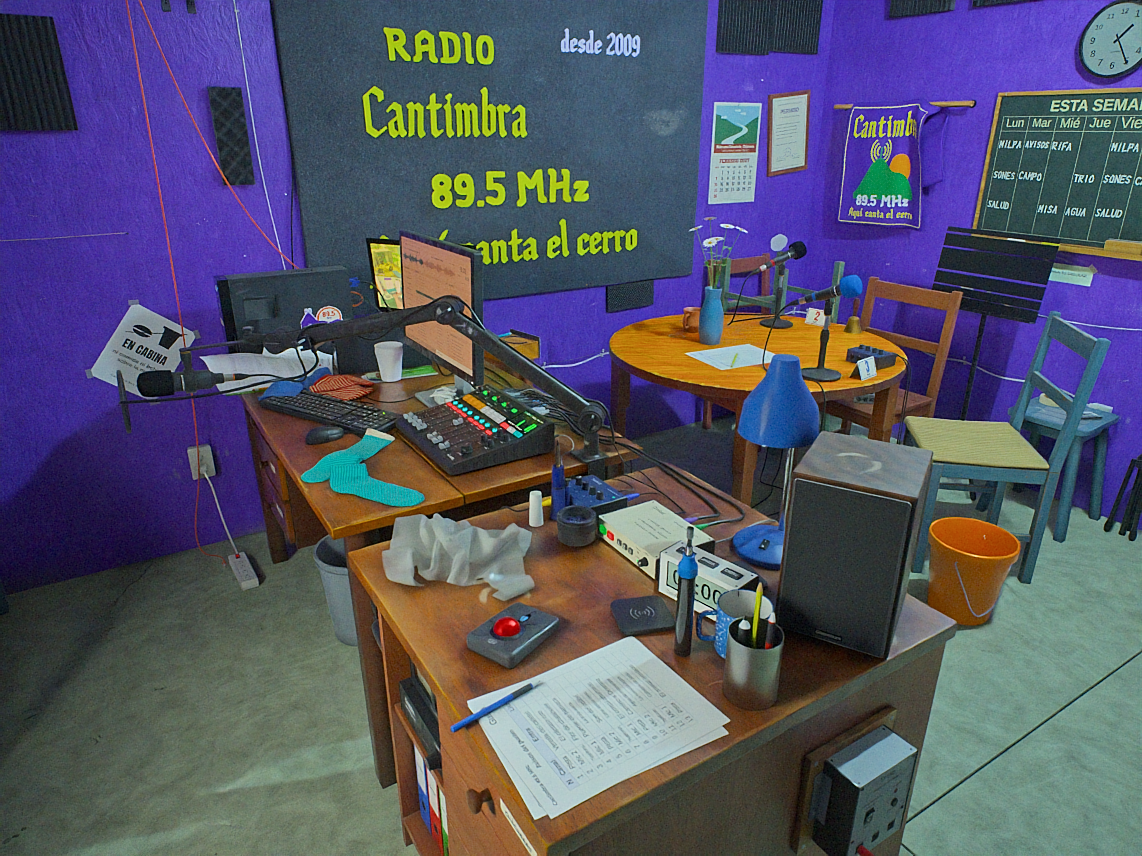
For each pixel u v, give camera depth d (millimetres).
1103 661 2262
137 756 1911
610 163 3269
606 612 1226
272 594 2575
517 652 1092
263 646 2317
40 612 2477
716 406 4136
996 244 3026
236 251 2613
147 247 2467
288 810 1761
